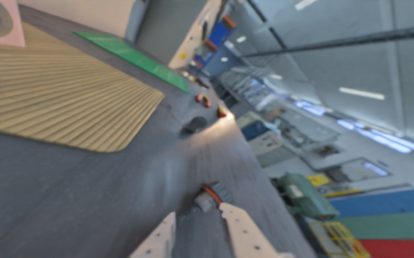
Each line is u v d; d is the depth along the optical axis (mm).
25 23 168
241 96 3630
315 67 4708
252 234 55
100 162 93
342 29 2763
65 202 68
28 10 207
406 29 1713
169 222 69
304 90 7555
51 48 160
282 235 149
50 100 104
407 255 1385
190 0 478
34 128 83
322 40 3391
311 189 1242
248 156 289
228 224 65
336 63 3794
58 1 251
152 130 157
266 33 4670
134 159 112
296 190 1215
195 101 387
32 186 65
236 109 3628
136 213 82
